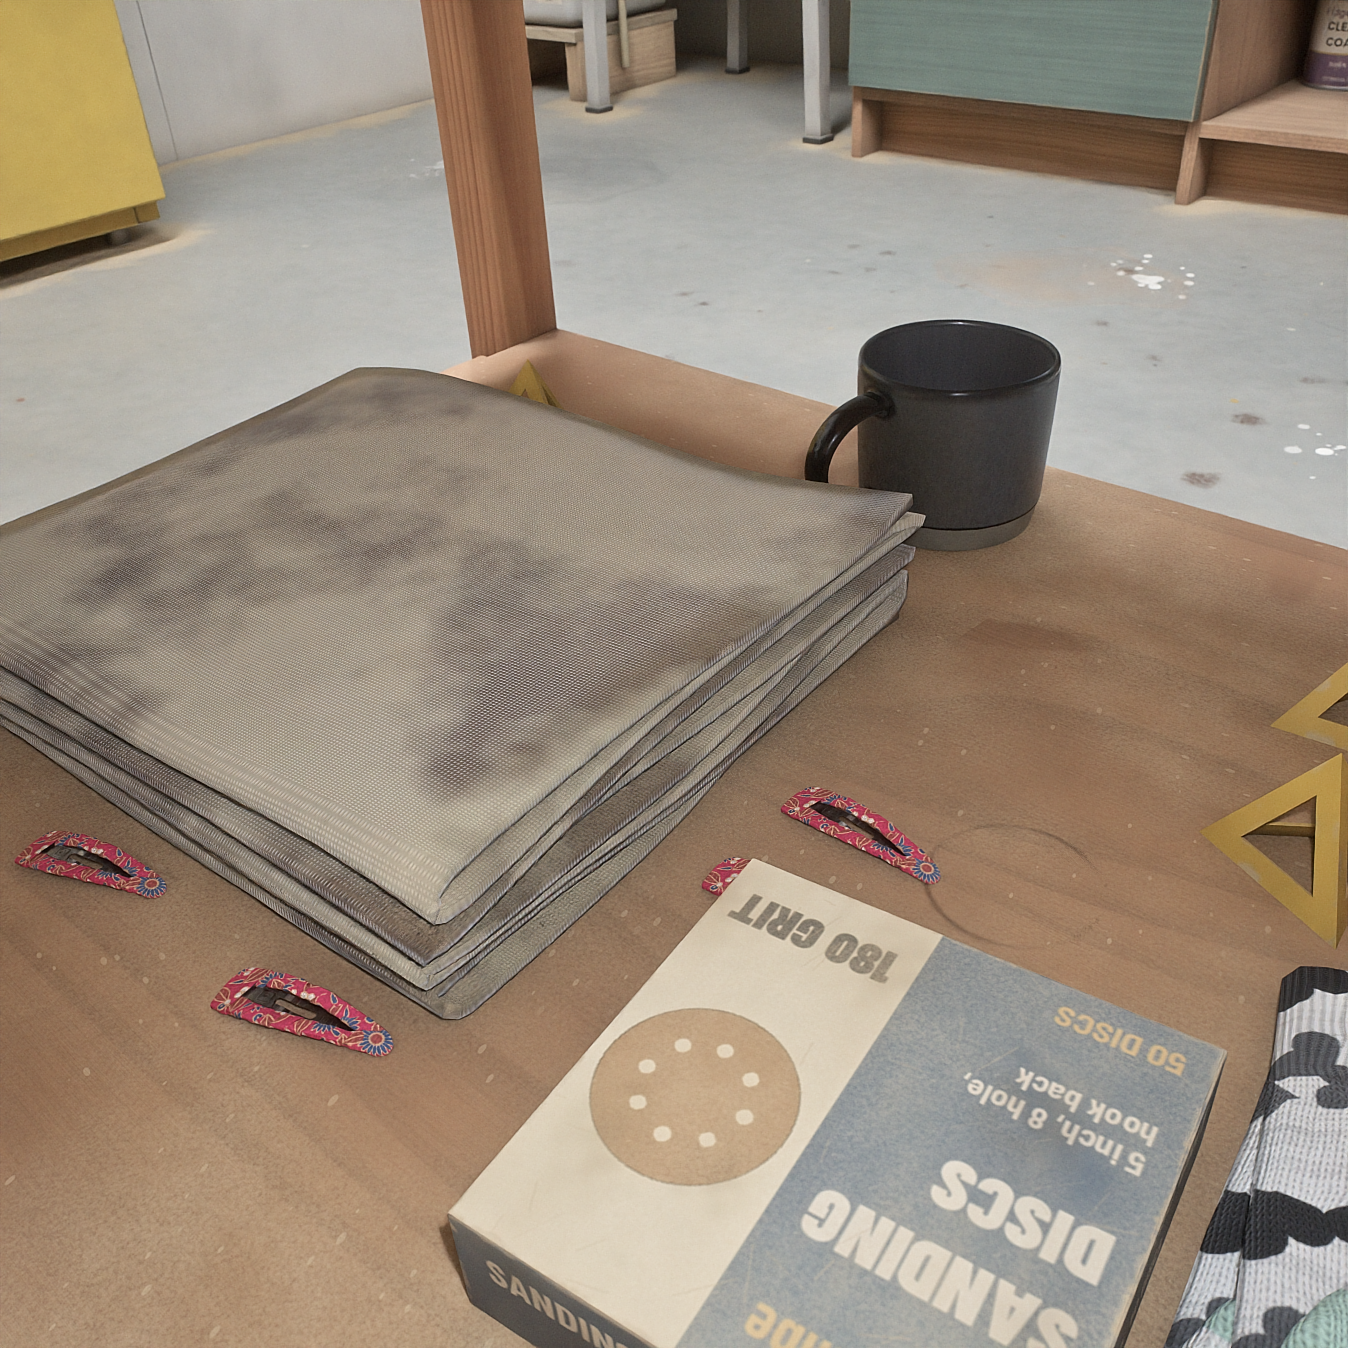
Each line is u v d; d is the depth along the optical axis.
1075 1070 0.312
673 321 1.508
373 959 0.391
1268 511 1.063
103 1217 0.336
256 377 1.431
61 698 0.445
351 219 1.947
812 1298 0.269
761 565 0.485
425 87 2.660
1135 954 0.391
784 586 0.468
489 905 0.369
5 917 0.429
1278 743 0.469
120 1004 0.395
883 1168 0.293
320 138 2.426
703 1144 0.301
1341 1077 0.325
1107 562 0.580
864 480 0.606
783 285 1.593
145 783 0.445
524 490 0.548
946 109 2.015
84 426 1.342
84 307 1.666
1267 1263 0.284
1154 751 0.469
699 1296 0.271
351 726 0.411
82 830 0.464
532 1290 0.285
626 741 0.413
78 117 1.722
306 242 1.859
